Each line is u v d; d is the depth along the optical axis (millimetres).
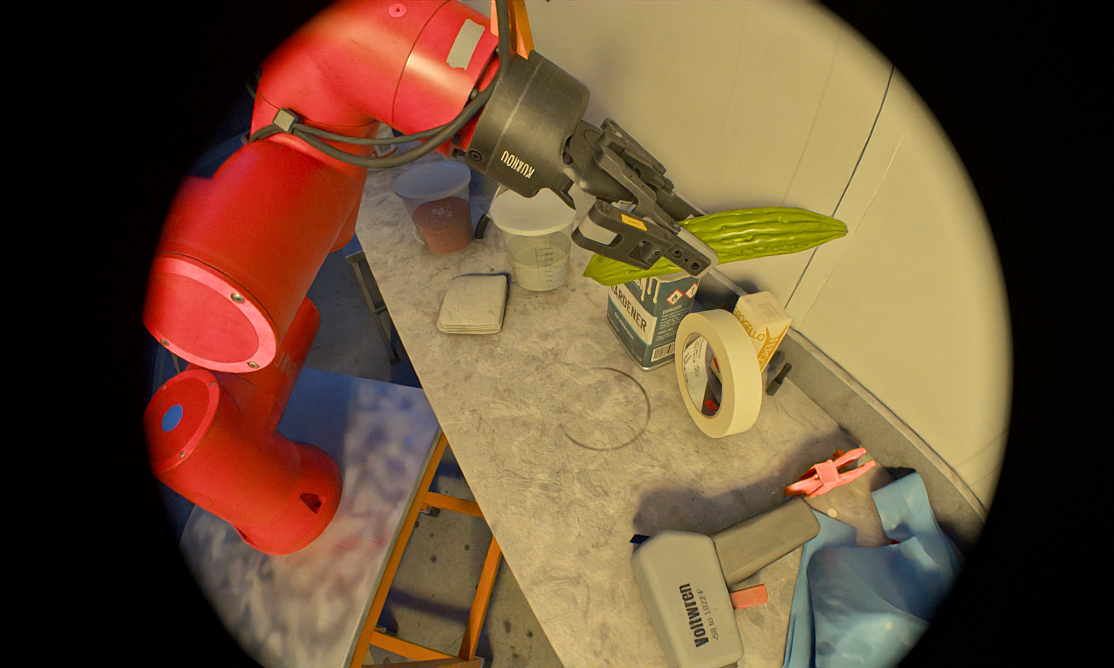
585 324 467
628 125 485
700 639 233
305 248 185
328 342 1686
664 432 377
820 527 287
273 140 186
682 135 418
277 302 164
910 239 266
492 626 1026
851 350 358
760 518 291
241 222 151
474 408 397
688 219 266
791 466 352
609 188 214
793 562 300
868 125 253
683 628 238
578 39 479
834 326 364
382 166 181
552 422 386
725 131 369
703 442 370
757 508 330
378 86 171
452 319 447
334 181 213
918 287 277
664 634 245
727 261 261
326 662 353
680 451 365
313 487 427
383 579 430
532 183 213
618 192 219
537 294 501
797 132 306
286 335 411
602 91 494
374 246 577
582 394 406
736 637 235
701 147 404
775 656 259
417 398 559
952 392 282
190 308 145
